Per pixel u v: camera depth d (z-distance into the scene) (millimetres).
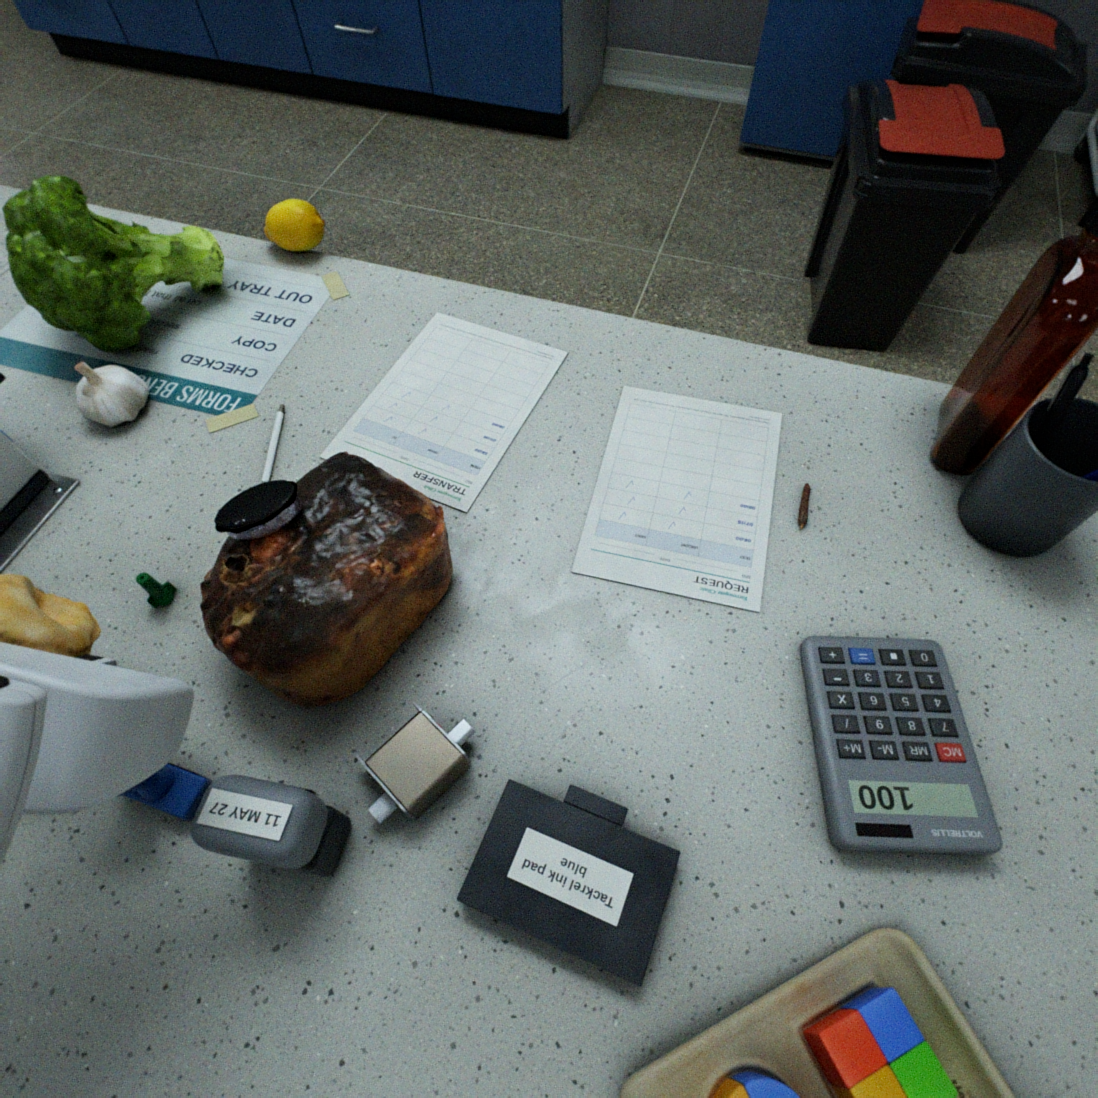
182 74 2484
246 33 2211
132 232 627
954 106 1348
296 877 411
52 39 2535
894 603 505
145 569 526
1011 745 450
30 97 2411
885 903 402
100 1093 358
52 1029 373
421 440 590
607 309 1794
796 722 459
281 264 722
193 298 694
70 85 2455
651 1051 365
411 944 393
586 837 407
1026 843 418
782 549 531
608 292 1830
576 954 375
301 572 414
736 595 508
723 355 644
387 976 384
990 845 399
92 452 588
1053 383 1640
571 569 523
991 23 1539
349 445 588
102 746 257
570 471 573
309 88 2373
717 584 513
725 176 2115
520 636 494
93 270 566
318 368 640
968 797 415
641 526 541
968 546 531
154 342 660
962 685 472
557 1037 369
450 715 463
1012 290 1821
